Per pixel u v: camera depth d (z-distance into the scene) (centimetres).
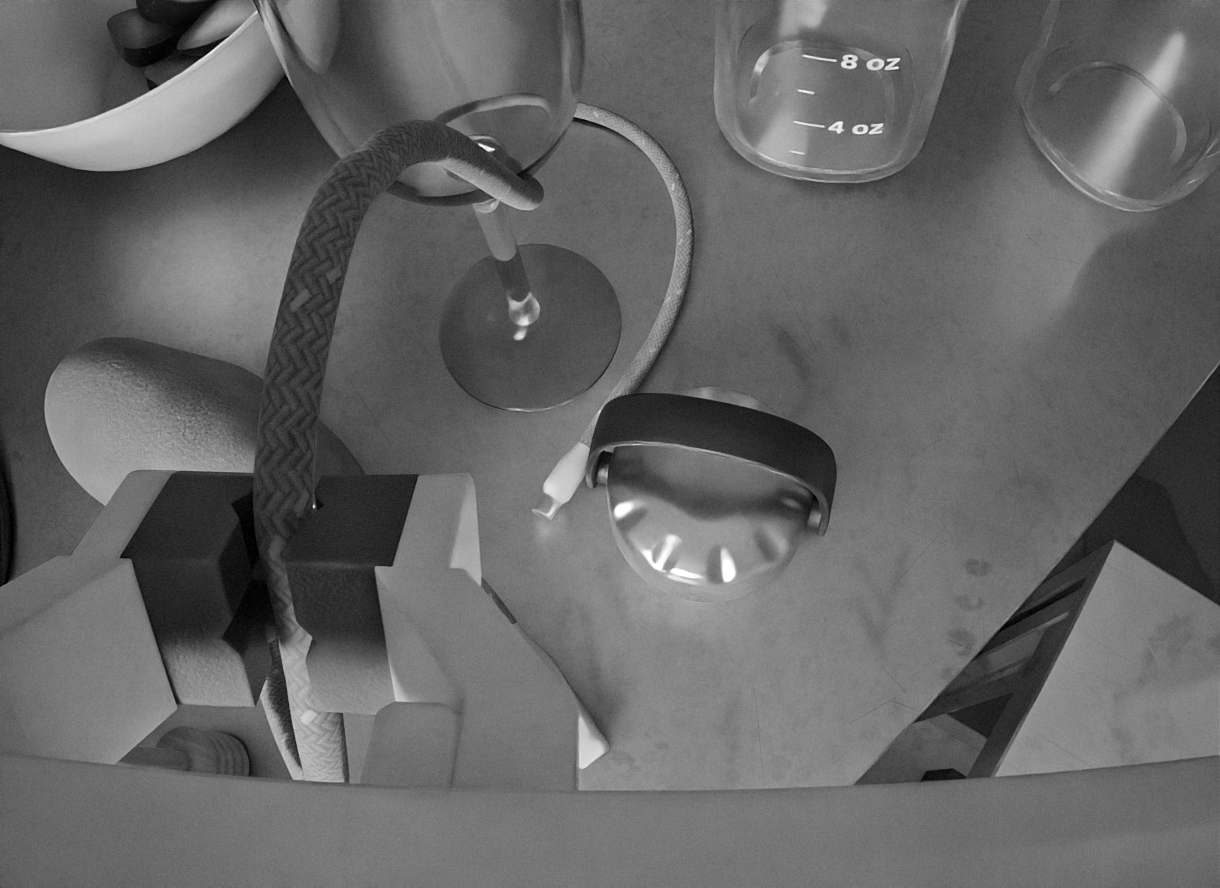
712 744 27.6
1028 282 31.5
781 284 32.1
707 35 35.7
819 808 5.1
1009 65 34.4
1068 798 5.1
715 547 26.8
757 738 27.6
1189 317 30.6
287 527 9.1
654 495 27.3
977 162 33.1
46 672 7.7
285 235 34.3
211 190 35.2
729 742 27.6
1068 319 30.9
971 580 28.5
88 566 8.2
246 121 36.2
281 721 17.0
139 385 25.7
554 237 33.3
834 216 32.8
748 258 32.5
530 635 29.0
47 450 32.3
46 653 7.7
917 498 29.4
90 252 34.9
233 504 9.2
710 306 32.0
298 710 10.2
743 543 26.7
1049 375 30.4
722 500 27.0
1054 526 28.8
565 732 6.6
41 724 7.8
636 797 5.3
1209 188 32.2
